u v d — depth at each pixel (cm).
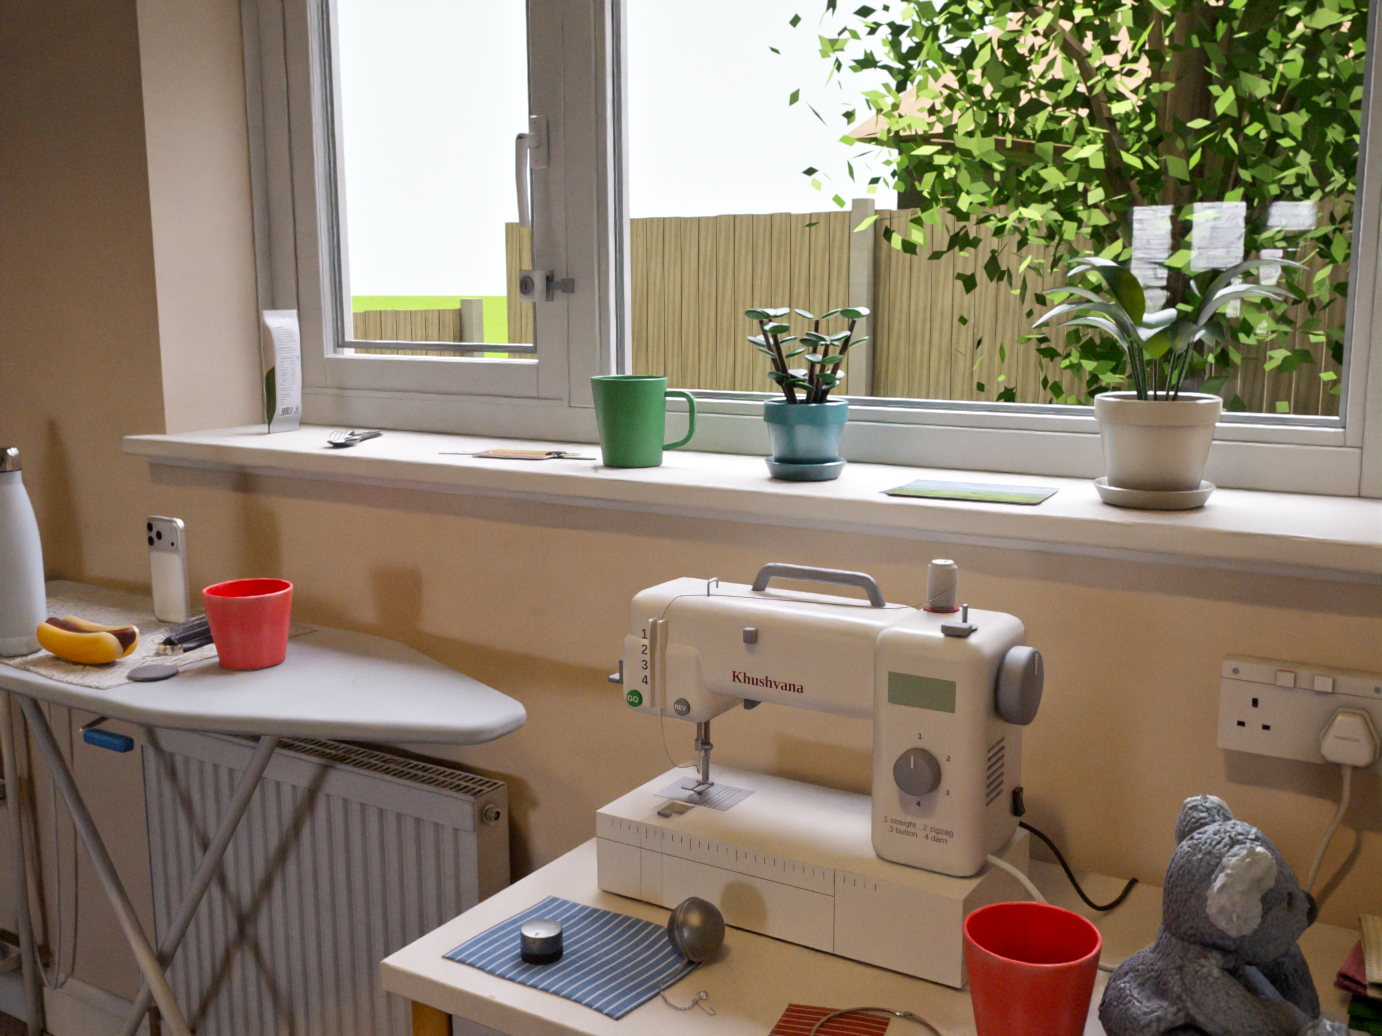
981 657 114.9
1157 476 136.2
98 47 206.3
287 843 194.7
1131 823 139.7
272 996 201.6
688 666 130.4
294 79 216.8
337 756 190.0
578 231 191.8
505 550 178.4
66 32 209.7
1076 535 133.8
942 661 115.7
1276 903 100.6
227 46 214.6
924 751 117.3
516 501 176.2
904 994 116.1
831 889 121.5
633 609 133.9
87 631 171.6
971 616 122.8
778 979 118.6
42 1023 250.7
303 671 167.6
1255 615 130.4
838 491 150.3
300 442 199.4
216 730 151.6
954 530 140.5
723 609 128.7
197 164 211.7
